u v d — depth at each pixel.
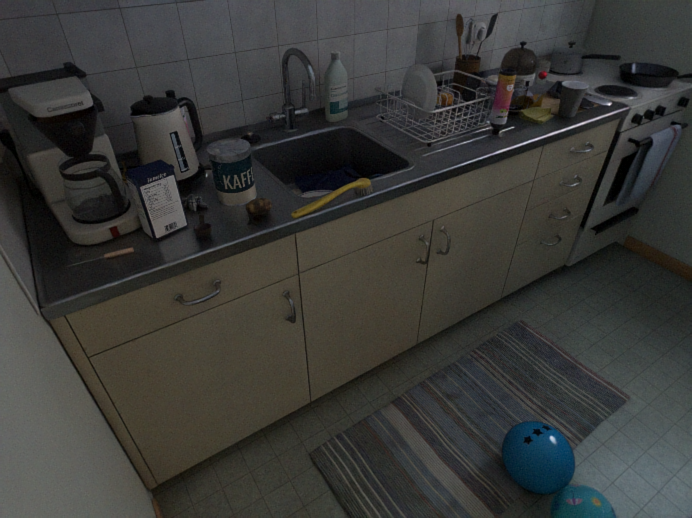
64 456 0.671
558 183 1.810
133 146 1.399
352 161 1.670
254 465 1.562
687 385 1.814
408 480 1.515
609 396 1.767
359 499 1.464
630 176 2.023
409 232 1.444
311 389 1.602
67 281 0.954
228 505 1.458
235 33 1.392
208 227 1.094
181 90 1.391
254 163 1.389
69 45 1.182
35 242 1.064
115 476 0.992
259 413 1.506
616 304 2.184
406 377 1.851
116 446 1.164
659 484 1.505
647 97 1.860
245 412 1.461
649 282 2.310
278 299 1.275
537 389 1.797
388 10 1.639
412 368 1.887
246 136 1.529
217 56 1.398
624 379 1.839
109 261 1.007
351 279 1.407
